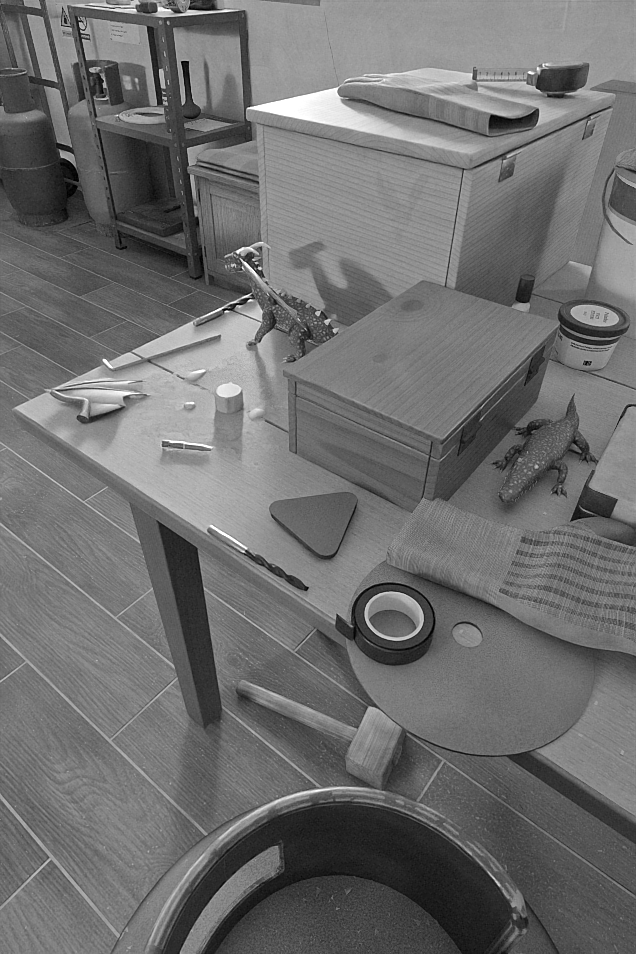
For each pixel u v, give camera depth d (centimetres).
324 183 72.4
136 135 236.4
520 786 107.7
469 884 34.9
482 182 63.3
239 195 219.1
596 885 96.7
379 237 71.5
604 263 79.7
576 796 38.9
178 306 240.5
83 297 244.7
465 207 63.3
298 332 72.0
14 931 90.9
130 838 100.4
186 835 100.9
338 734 110.5
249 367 73.5
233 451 61.7
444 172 62.8
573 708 41.6
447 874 36.5
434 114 68.9
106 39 273.4
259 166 77.0
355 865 41.9
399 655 42.9
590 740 40.3
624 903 95.0
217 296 247.7
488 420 56.6
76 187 331.7
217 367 73.2
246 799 105.3
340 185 71.2
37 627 130.1
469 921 37.2
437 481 51.8
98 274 261.0
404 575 49.9
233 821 49.1
